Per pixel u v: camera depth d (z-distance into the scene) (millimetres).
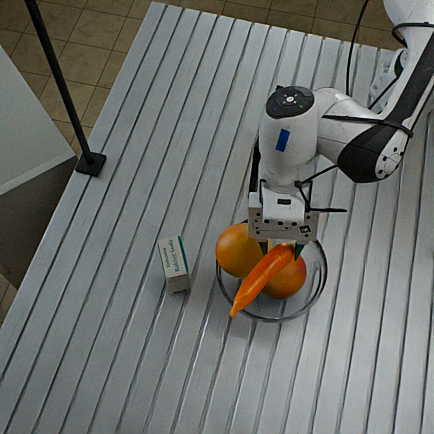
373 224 1258
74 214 1270
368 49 1505
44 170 1371
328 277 1197
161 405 1070
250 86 1441
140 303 1164
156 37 1516
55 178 1419
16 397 1073
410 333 1142
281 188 824
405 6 745
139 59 1478
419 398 1082
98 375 1094
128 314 1153
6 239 1500
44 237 1232
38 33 926
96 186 1294
